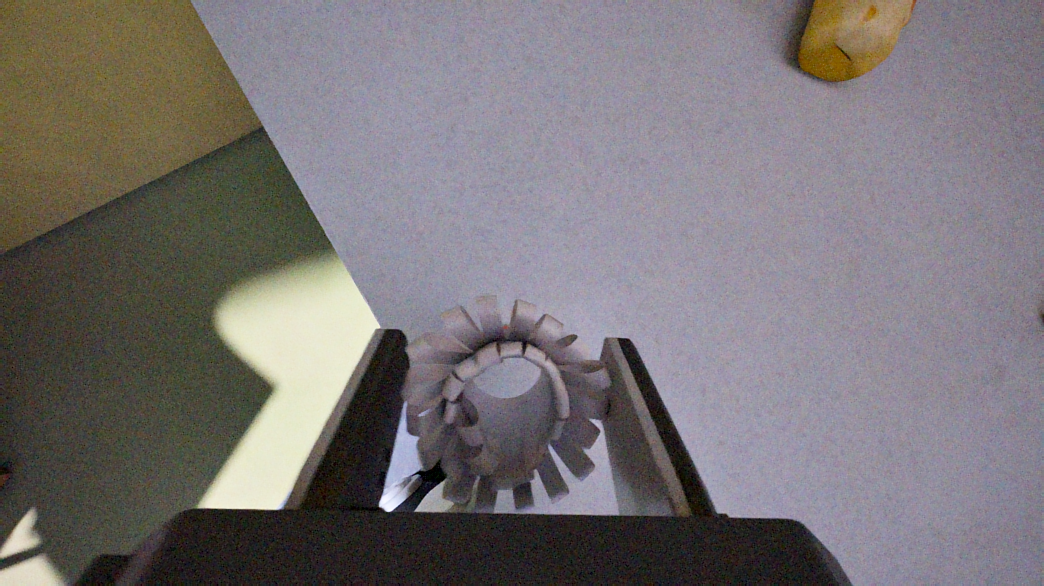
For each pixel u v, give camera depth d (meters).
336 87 0.288
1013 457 0.271
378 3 0.299
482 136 0.287
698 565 0.053
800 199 0.292
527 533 0.055
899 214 0.294
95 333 0.944
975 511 0.264
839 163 0.298
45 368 0.927
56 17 0.637
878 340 0.278
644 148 0.292
